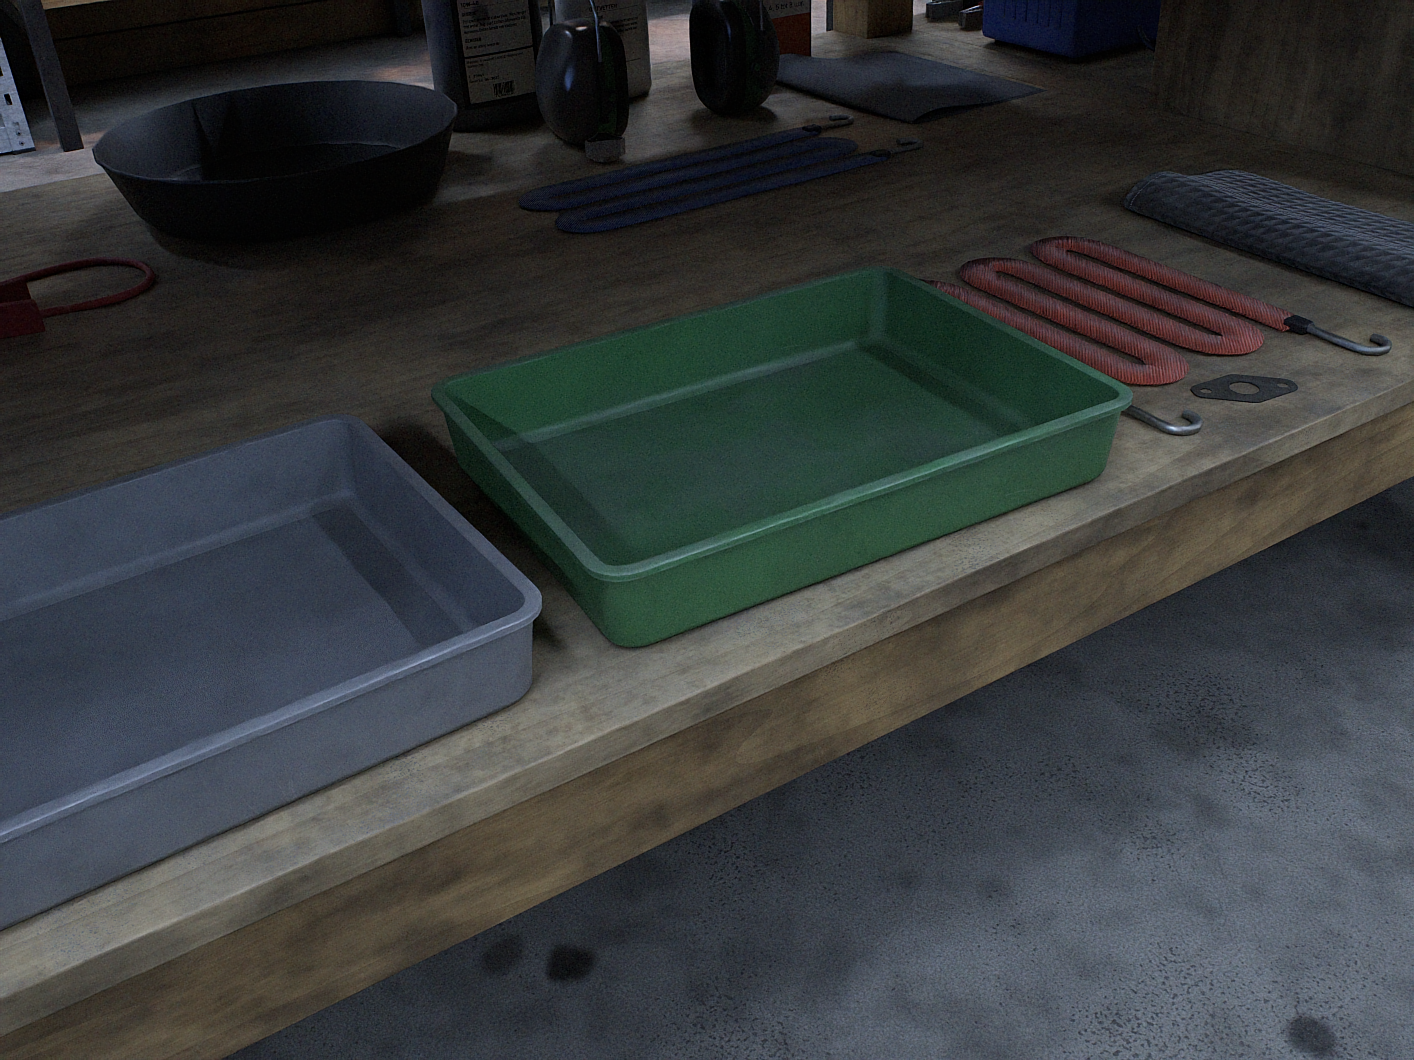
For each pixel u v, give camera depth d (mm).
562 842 582
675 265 996
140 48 2897
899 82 1372
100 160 1089
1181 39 1237
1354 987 802
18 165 2378
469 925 574
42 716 574
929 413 773
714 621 618
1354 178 1094
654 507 698
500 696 561
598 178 1166
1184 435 746
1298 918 847
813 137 1255
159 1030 508
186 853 507
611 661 596
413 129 1247
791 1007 807
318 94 1273
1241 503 764
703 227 1062
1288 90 1162
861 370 824
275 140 1274
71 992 469
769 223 1063
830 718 646
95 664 604
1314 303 889
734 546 593
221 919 490
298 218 1056
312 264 1030
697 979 827
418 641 608
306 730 509
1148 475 711
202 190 1029
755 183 1137
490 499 704
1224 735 993
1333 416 762
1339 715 1006
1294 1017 786
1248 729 997
